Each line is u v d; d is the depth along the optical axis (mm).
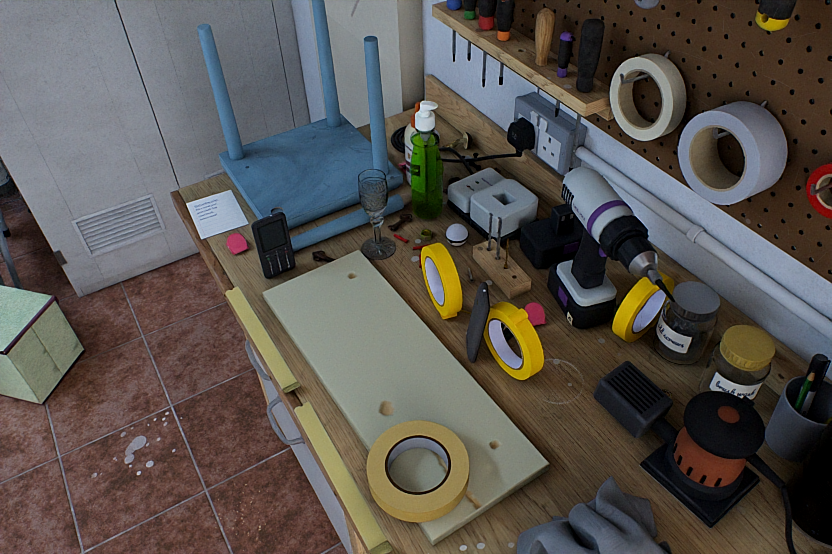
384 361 1005
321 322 1064
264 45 2163
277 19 2134
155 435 1976
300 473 1874
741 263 930
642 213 1093
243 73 2183
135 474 1888
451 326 1073
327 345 1030
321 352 1020
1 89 1846
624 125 958
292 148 1394
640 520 778
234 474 1879
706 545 813
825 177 735
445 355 1009
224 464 1901
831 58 734
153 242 2385
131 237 2332
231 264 1192
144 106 2079
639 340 1041
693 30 843
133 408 2046
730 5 786
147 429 1992
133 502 1828
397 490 829
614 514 748
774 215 845
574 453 906
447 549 820
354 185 1298
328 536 1743
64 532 1773
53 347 2067
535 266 1154
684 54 869
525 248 1169
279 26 2151
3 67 1817
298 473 1874
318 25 1293
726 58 817
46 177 2053
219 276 1171
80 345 2184
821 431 827
